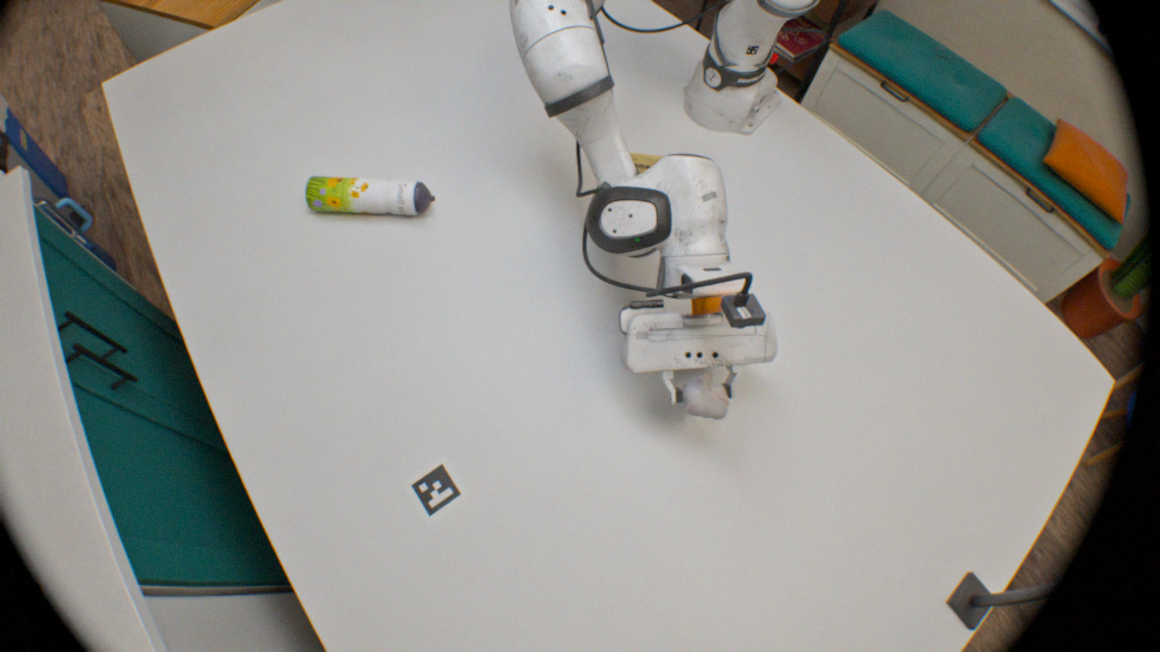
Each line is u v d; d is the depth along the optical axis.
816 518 0.683
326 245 0.902
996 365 0.798
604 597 0.634
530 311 0.842
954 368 0.796
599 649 0.603
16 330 0.704
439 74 1.139
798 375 0.791
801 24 2.262
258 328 0.818
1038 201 1.484
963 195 1.748
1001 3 1.685
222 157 1.009
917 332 0.830
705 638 0.608
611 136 0.768
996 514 0.675
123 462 0.789
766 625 0.615
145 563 0.663
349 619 0.613
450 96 1.102
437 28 1.227
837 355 0.809
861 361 0.803
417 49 1.185
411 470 0.712
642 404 0.766
